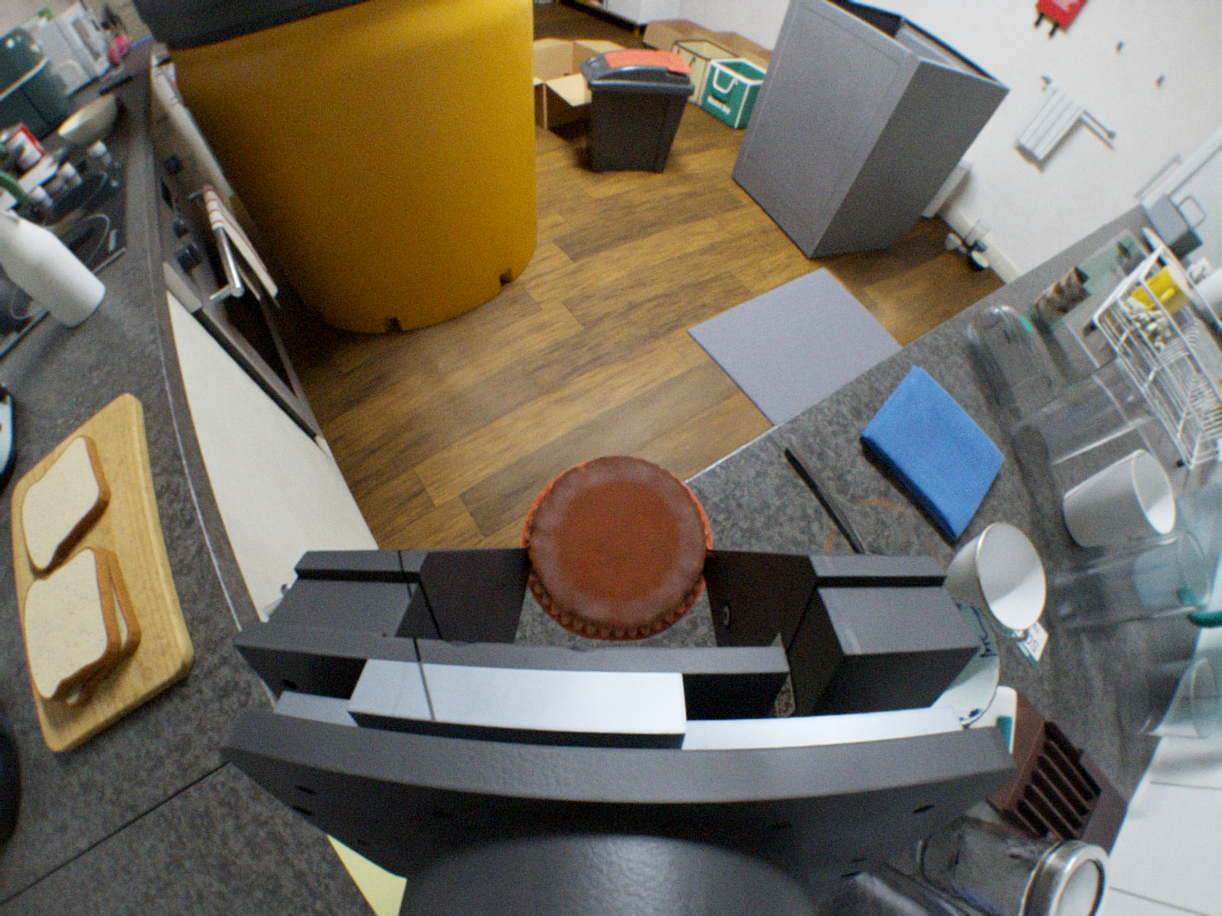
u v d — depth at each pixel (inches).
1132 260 24.60
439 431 52.15
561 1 96.05
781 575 3.29
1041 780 11.11
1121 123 30.09
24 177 18.52
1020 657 12.51
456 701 2.04
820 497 13.54
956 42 42.95
